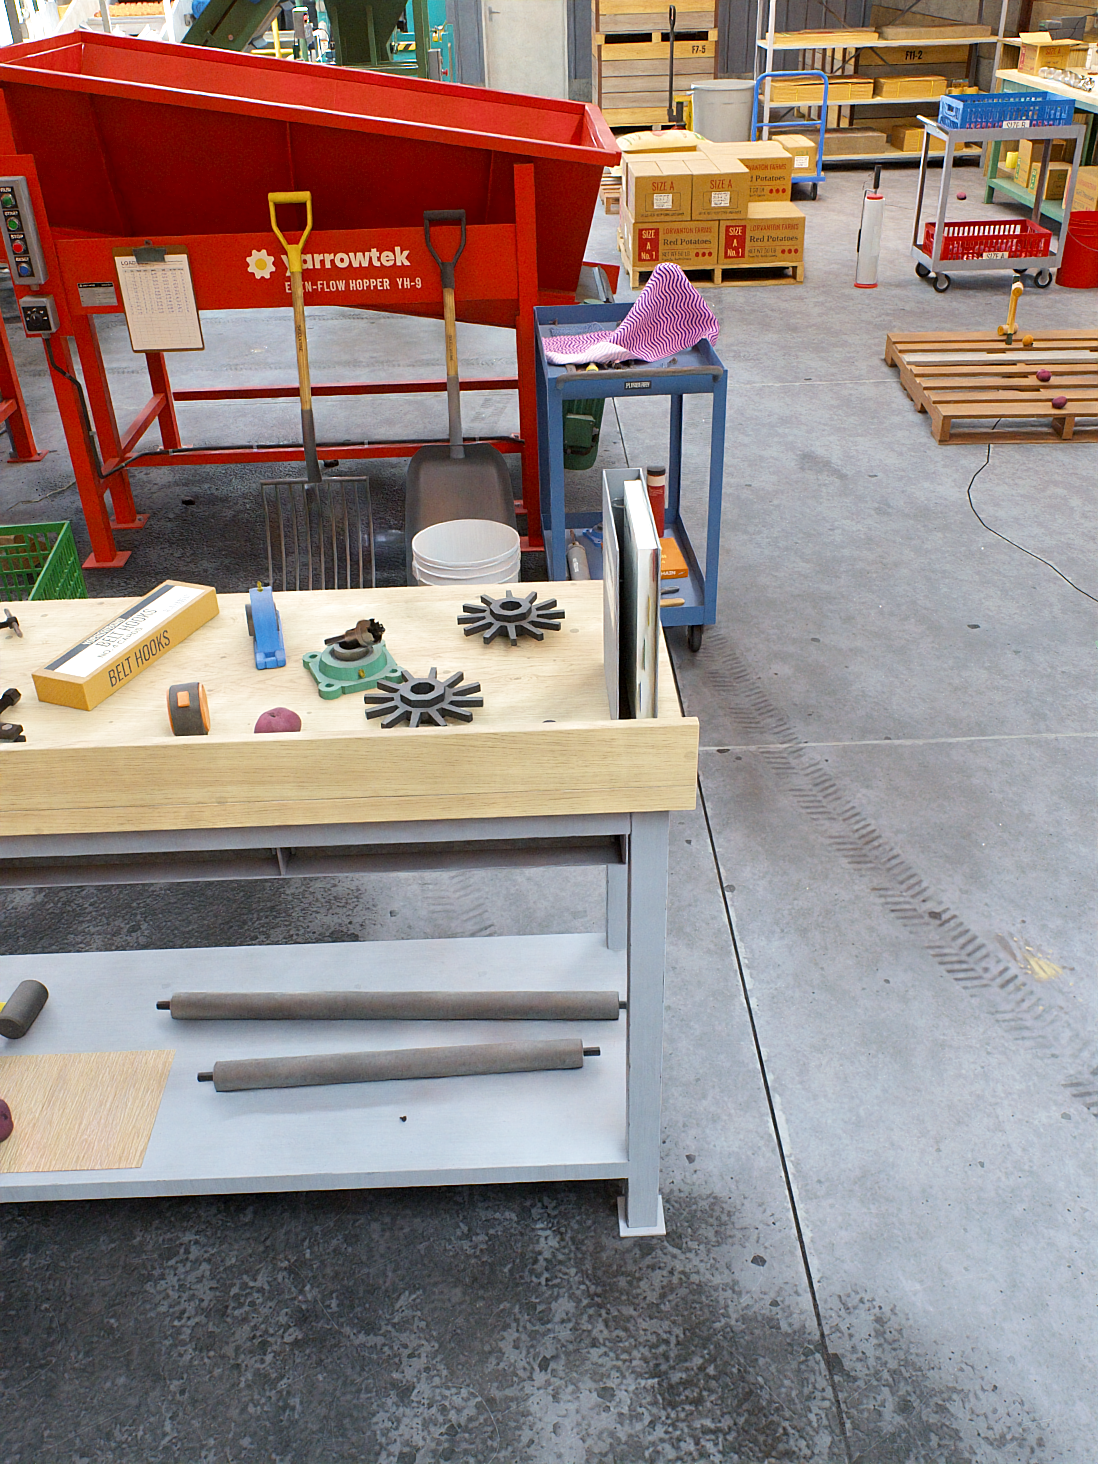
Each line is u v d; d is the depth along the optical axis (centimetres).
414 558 354.8
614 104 1292.1
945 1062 235.1
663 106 1388.9
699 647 367.3
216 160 385.3
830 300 712.1
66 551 396.2
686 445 519.5
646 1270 200.4
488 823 161.5
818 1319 192.9
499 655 186.3
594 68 1325.6
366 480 399.7
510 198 392.4
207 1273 202.3
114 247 379.7
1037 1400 181.1
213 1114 208.0
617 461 506.1
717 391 323.2
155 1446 179.2
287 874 172.4
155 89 357.8
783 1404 181.6
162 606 193.1
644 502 159.6
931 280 744.7
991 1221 206.1
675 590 375.7
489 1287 198.7
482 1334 192.1
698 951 262.5
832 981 253.9
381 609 200.2
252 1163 199.4
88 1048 221.3
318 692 178.7
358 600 203.2
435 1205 211.9
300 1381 186.7
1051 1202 208.8
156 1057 218.8
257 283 388.1
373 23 731.3
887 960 258.6
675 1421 180.0
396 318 706.8
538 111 474.5
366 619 179.2
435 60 734.4
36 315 381.4
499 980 232.7
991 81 1121.1
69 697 176.1
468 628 188.5
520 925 271.0
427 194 393.3
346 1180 198.4
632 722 152.5
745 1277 198.9
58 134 379.2
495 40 1510.2
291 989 232.3
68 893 284.7
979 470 486.9
